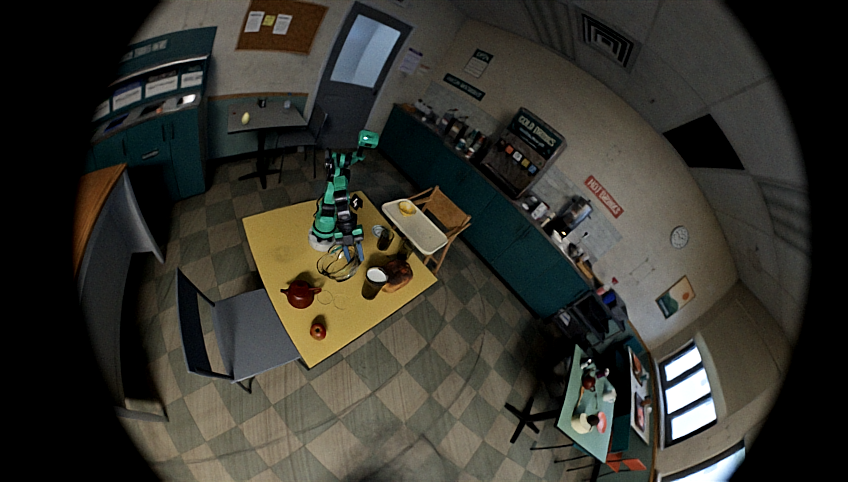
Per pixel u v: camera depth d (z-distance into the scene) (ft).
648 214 5.779
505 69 7.221
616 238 6.853
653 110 3.740
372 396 3.633
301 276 2.395
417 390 4.207
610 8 1.561
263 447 1.619
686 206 4.561
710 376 2.136
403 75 8.204
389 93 8.629
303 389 2.975
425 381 4.460
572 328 8.168
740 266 2.510
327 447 2.363
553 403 5.459
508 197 7.153
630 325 7.011
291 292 1.995
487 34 6.858
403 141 9.507
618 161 6.015
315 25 3.697
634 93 3.964
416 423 3.594
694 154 3.113
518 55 6.635
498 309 7.466
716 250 3.756
